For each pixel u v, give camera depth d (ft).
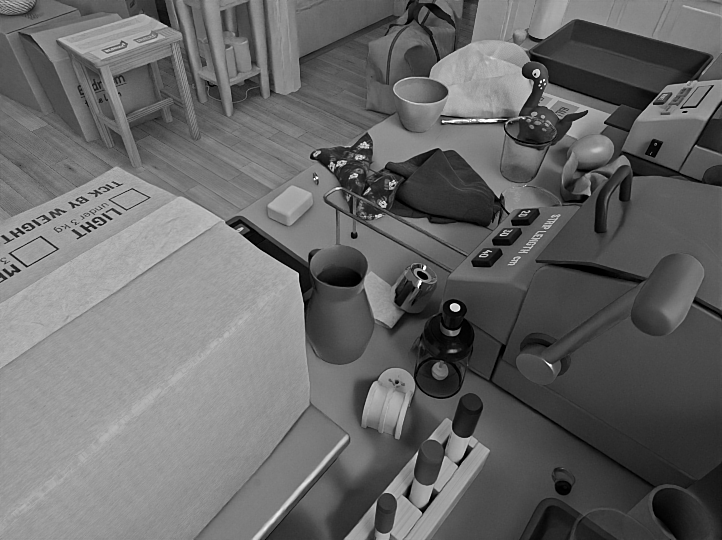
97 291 1.144
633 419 1.568
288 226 2.547
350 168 2.747
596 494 1.686
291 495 1.498
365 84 8.842
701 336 1.270
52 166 7.001
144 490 1.085
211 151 7.349
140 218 1.325
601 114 3.348
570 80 3.533
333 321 1.809
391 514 1.213
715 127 2.948
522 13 5.105
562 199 2.745
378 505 1.213
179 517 1.279
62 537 0.942
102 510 1.000
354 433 1.807
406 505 1.511
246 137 7.621
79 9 8.232
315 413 1.676
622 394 1.540
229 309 1.129
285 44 7.987
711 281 1.254
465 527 1.605
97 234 1.278
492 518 1.625
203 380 1.086
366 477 1.703
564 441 1.807
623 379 1.505
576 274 1.404
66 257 1.220
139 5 8.587
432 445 1.334
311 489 1.672
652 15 4.289
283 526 1.594
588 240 1.442
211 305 1.134
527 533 1.531
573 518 1.572
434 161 2.696
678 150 2.675
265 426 1.451
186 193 6.681
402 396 1.788
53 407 0.958
